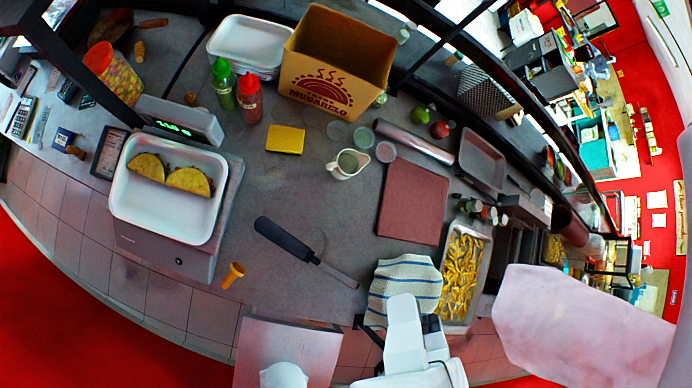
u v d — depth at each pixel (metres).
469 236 0.772
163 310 1.194
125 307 1.086
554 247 0.874
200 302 1.291
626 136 2.302
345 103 0.565
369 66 0.624
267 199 0.573
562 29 1.790
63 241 0.907
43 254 0.750
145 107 0.301
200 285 0.503
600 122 2.765
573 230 0.910
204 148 0.452
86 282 0.973
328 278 0.610
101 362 0.564
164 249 0.422
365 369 1.621
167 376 0.816
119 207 0.351
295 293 0.580
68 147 0.324
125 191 0.365
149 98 0.304
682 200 1.045
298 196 0.598
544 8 1.859
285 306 0.569
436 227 0.713
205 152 0.412
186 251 0.431
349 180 0.645
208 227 0.409
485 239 0.790
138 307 1.127
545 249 0.935
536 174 0.898
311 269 0.597
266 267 0.562
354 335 1.611
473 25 2.401
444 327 0.691
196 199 0.422
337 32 0.517
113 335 0.795
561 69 1.619
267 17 0.531
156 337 1.064
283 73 0.492
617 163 2.510
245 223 0.552
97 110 0.406
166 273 0.474
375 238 0.659
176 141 0.415
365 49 0.557
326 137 0.631
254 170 0.566
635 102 1.995
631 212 2.124
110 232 1.093
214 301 1.324
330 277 0.612
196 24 0.513
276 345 0.730
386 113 0.697
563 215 1.020
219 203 0.441
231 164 0.453
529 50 2.011
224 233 0.533
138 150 0.377
